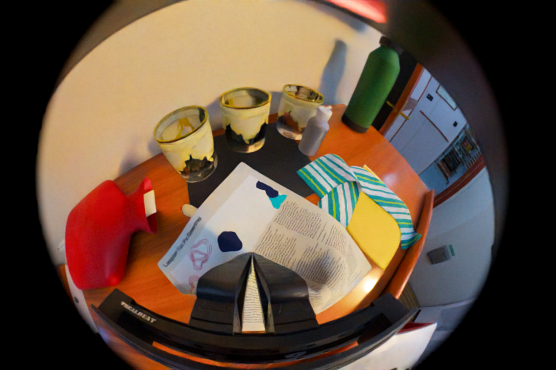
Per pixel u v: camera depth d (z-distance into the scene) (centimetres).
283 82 28.3
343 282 11.8
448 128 80.1
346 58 28.6
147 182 17.1
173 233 16.0
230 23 12.5
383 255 16.4
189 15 8.1
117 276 7.3
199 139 15.6
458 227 32.6
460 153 120.5
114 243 9.1
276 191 21.6
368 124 32.4
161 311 8.8
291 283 5.6
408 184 26.8
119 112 12.2
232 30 13.8
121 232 10.7
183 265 13.6
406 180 27.5
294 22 16.0
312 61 26.2
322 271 12.7
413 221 20.6
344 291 13.2
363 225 19.5
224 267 7.2
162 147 13.6
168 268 12.5
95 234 7.4
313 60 26.0
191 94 19.8
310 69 28.1
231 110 17.7
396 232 18.8
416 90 39.1
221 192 20.0
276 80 27.0
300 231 17.1
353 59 29.7
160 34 8.1
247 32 15.2
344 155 28.6
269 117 33.1
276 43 19.2
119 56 5.9
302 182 23.1
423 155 135.3
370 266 15.6
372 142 33.9
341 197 21.9
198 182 20.9
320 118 20.7
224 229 16.7
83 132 7.5
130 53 7.0
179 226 16.7
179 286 11.0
